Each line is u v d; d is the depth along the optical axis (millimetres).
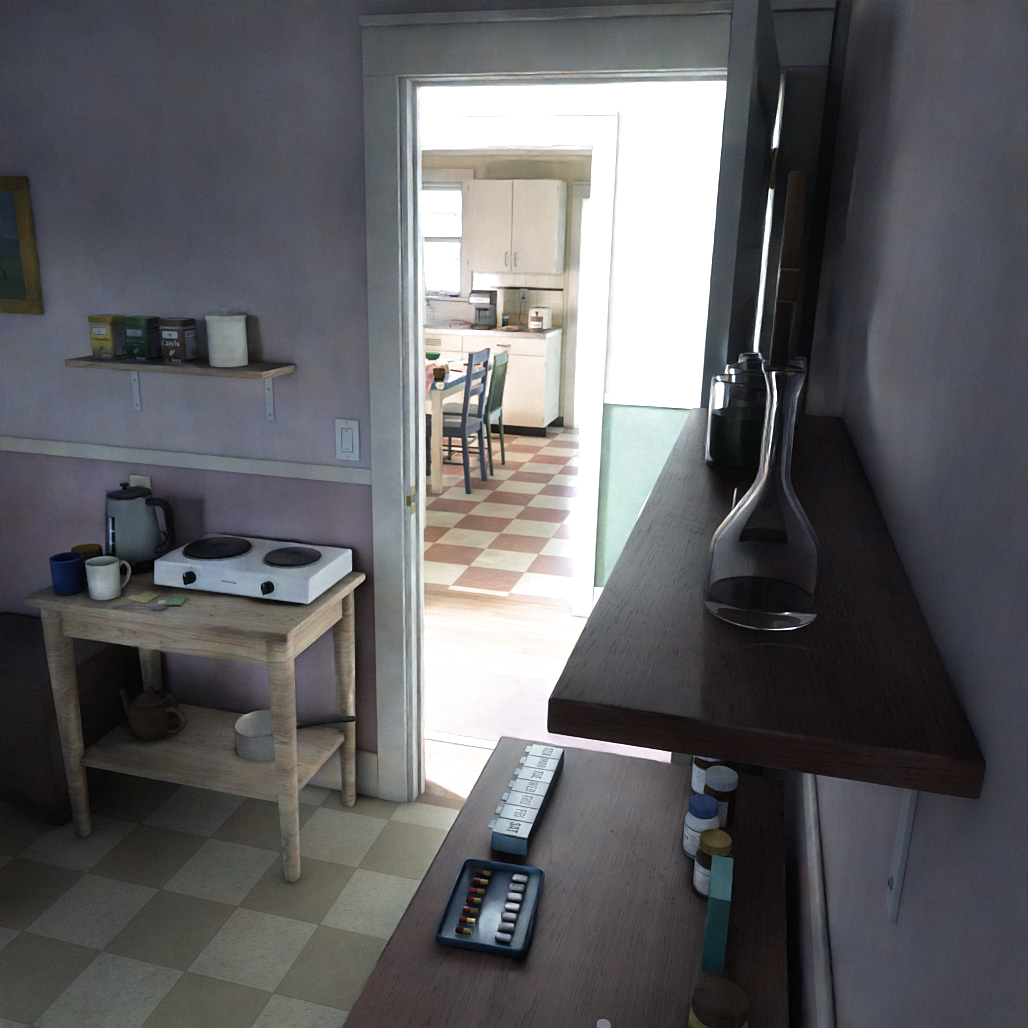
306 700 2829
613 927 1120
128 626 2379
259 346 2542
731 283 1340
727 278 1340
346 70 2274
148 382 2666
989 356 476
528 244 7917
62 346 2708
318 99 2312
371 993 1013
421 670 2743
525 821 1273
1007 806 373
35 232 2627
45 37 2457
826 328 1722
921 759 415
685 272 3742
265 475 2649
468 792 2883
